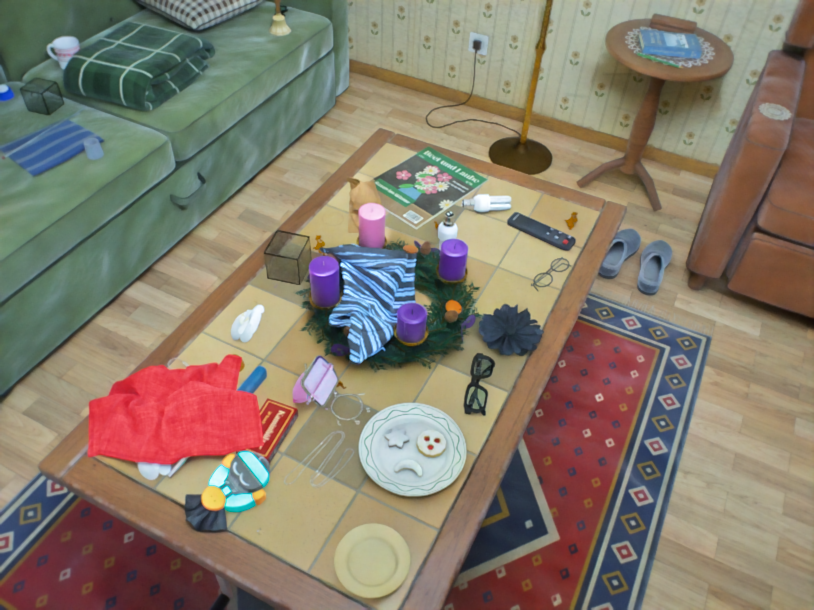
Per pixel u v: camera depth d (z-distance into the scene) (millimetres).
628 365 2161
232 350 1387
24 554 1670
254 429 1234
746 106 2436
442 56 3107
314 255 1590
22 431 1910
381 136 1939
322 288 1338
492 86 3088
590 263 1611
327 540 1125
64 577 1637
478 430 1281
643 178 2673
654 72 2242
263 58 2515
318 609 1047
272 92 2577
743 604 1667
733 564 1735
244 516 1145
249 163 2620
